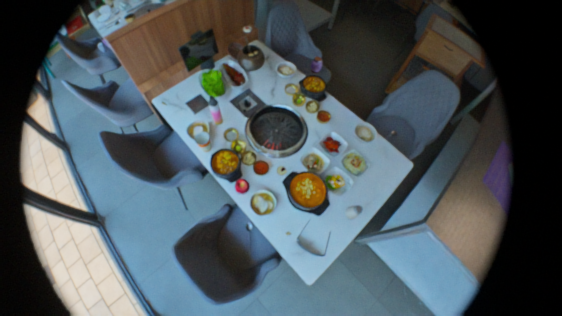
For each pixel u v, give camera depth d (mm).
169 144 1499
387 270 1608
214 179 1889
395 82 2332
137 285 1517
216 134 1232
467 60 1518
